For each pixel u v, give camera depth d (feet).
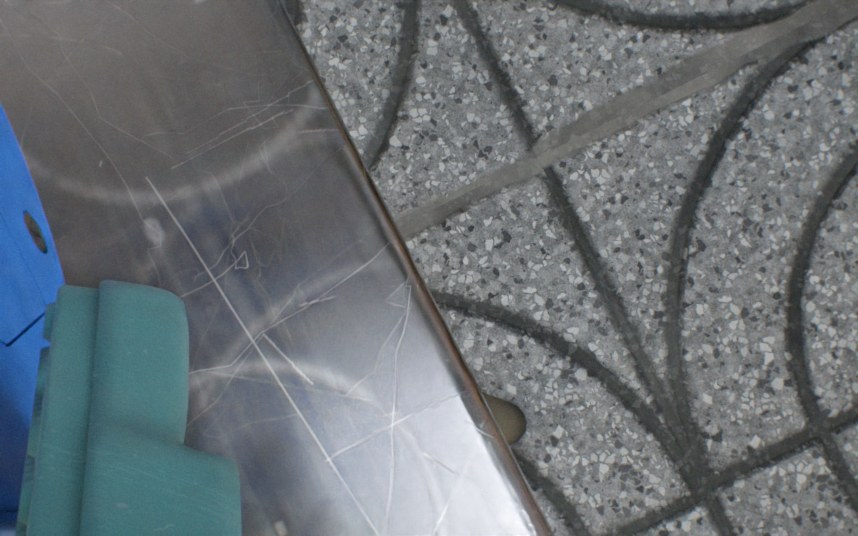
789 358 3.566
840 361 3.560
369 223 1.177
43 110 1.193
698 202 3.596
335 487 1.166
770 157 3.595
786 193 3.588
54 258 0.684
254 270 1.179
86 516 0.433
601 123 3.617
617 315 3.588
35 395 0.550
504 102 3.629
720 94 3.609
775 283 3.577
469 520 1.160
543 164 3.617
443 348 1.171
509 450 1.182
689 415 3.568
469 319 3.603
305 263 1.177
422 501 1.163
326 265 1.176
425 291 1.182
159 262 1.182
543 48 3.633
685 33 3.621
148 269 1.182
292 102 1.185
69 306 0.518
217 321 1.177
